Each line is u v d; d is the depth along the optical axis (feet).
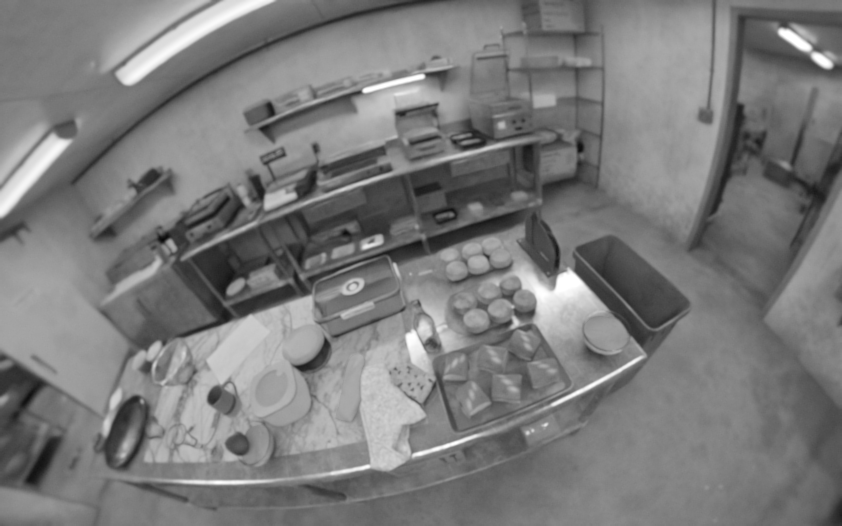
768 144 9.287
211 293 7.272
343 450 2.008
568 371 2.257
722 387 3.776
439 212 8.611
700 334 4.804
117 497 2.757
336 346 2.897
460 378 2.241
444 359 2.560
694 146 5.343
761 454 2.456
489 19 6.668
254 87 6.017
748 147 12.179
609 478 3.376
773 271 5.239
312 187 7.093
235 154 6.942
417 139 6.974
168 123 5.402
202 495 2.938
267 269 7.663
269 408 1.999
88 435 3.979
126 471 1.522
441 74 7.238
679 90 5.008
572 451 3.905
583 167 10.502
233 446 1.706
